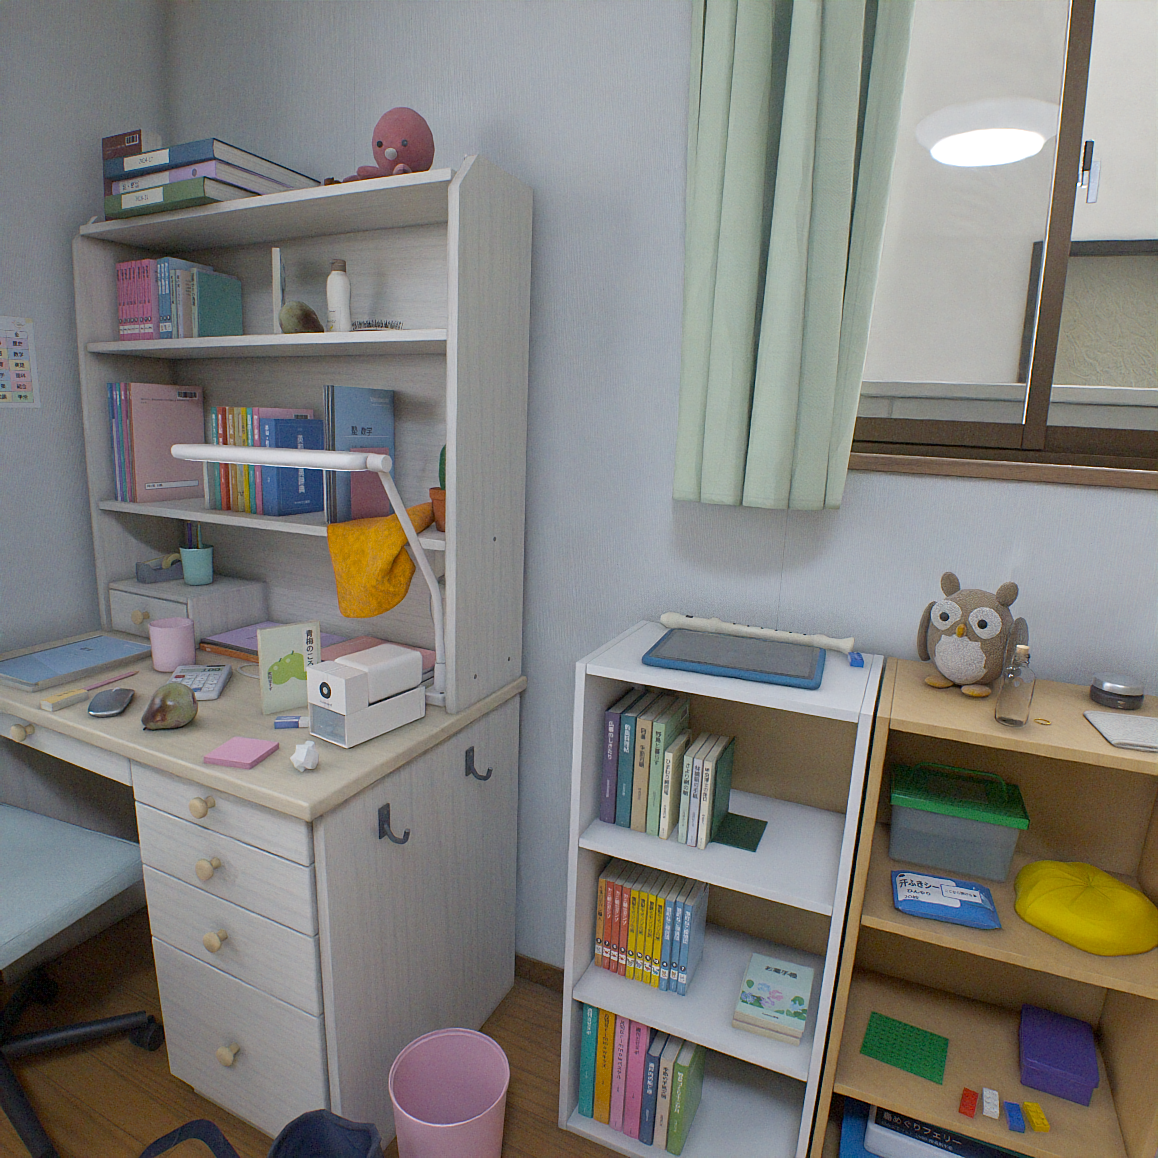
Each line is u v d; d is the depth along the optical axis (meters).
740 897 1.376
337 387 1.334
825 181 0.992
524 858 1.607
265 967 1.107
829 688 1.039
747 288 1.046
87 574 1.660
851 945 1.008
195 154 1.296
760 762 1.315
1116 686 0.984
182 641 1.426
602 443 1.369
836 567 1.232
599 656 1.146
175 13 1.625
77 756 1.227
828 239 1.007
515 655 1.462
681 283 1.258
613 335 1.325
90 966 1.614
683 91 1.201
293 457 1.143
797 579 1.262
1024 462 1.151
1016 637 0.991
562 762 1.523
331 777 1.041
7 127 1.383
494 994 1.554
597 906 1.266
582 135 1.285
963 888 1.020
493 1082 1.182
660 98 1.219
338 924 1.060
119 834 1.751
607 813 1.213
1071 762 1.105
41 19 1.403
